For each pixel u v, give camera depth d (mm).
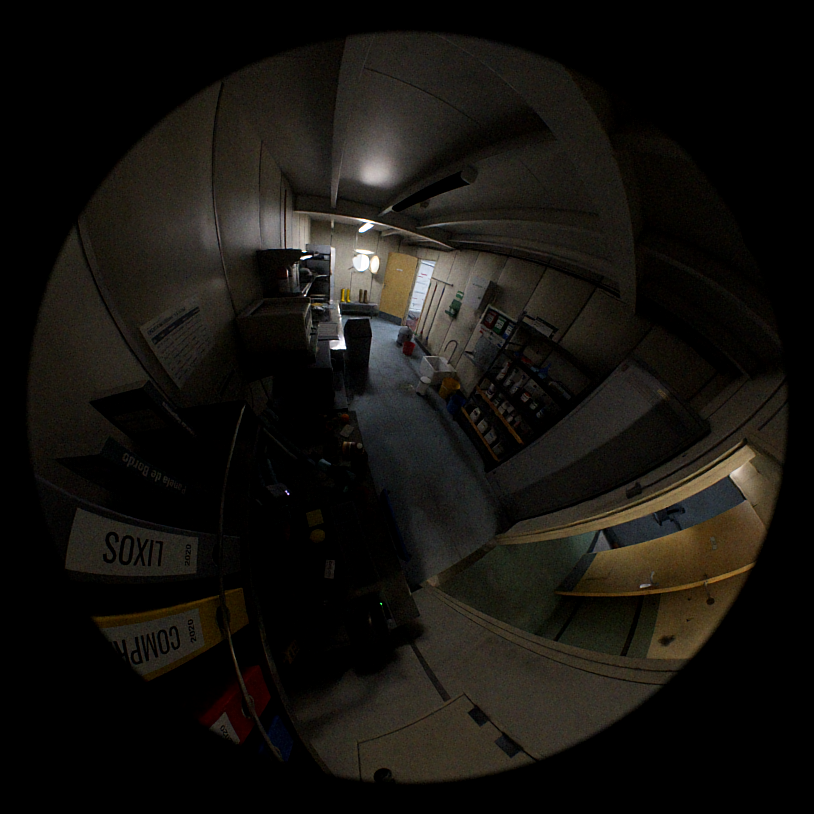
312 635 324
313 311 1984
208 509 187
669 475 337
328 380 1049
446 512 1522
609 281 758
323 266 2522
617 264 389
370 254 3449
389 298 4282
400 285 3924
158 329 189
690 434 294
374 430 2015
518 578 1106
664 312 457
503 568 1178
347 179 783
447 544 1300
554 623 674
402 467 1771
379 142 358
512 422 1918
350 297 4175
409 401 2521
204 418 264
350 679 207
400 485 1625
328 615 378
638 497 439
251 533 204
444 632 408
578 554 1281
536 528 1034
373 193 1054
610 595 500
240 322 571
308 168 567
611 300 798
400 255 3402
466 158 374
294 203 1056
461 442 2211
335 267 3408
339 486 644
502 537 1309
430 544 1278
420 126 237
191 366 328
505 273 1672
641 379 545
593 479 839
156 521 119
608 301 823
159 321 187
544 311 1393
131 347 123
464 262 2217
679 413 355
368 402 2306
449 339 2952
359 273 3747
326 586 489
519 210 674
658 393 462
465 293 2374
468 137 252
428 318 3458
